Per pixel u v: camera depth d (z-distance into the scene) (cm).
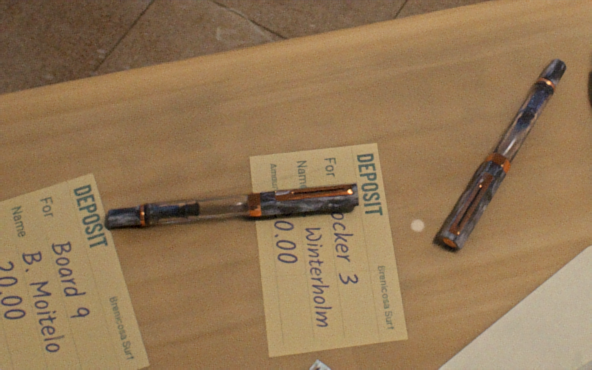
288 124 72.3
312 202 68.0
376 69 74.6
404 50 75.4
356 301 66.8
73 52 180.3
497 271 68.2
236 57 74.5
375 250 68.4
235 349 65.0
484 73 74.9
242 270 67.4
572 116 73.6
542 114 73.6
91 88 72.9
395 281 67.5
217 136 71.6
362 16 186.4
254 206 67.8
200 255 67.7
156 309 66.0
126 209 67.6
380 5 187.6
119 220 67.5
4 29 181.7
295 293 66.8
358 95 73.6
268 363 64.7
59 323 65.2
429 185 70.7
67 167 70.1
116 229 68.2
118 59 180.1
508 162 70.5
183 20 184.2
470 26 76.6
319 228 68.9
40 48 180.3
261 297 66.6
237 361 64.7
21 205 68.6
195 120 72.1
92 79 73.2
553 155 72.2
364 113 73.0
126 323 65.4
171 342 65.1
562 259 68.7
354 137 72.1
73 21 183.1
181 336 65.3
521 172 71.5
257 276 67.2
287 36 183.7
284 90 73.5
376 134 72.3
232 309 66.2
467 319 66.6
